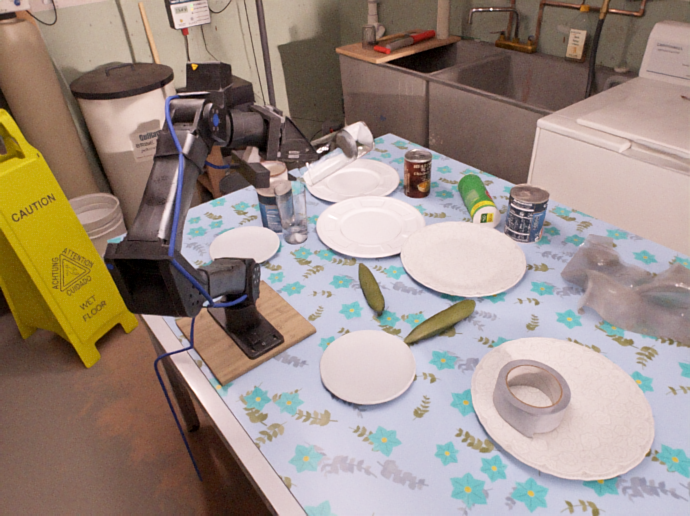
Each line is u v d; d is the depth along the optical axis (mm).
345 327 986
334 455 762
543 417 738
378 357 909
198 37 2776
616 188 1346
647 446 722
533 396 820
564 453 733
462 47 2426
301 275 1128
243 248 1214
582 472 698
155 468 1618
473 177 1322
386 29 2964
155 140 2390
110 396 1867
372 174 1494
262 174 816
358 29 3162
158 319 1038
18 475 1620
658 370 859
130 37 2568
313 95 3407
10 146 1758
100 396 1869
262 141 830
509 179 1894
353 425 804
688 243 1250
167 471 1607
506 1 2278
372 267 1138
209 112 699
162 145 678
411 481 722
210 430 1725
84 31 2432
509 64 2251
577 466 708
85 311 1945
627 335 929
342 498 707
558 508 679
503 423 776
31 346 2104
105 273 2018
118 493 1554
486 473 726
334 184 1455
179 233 651
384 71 2202
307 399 850
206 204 1415
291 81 3256
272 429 806
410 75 2082
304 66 3266
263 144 835
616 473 691
